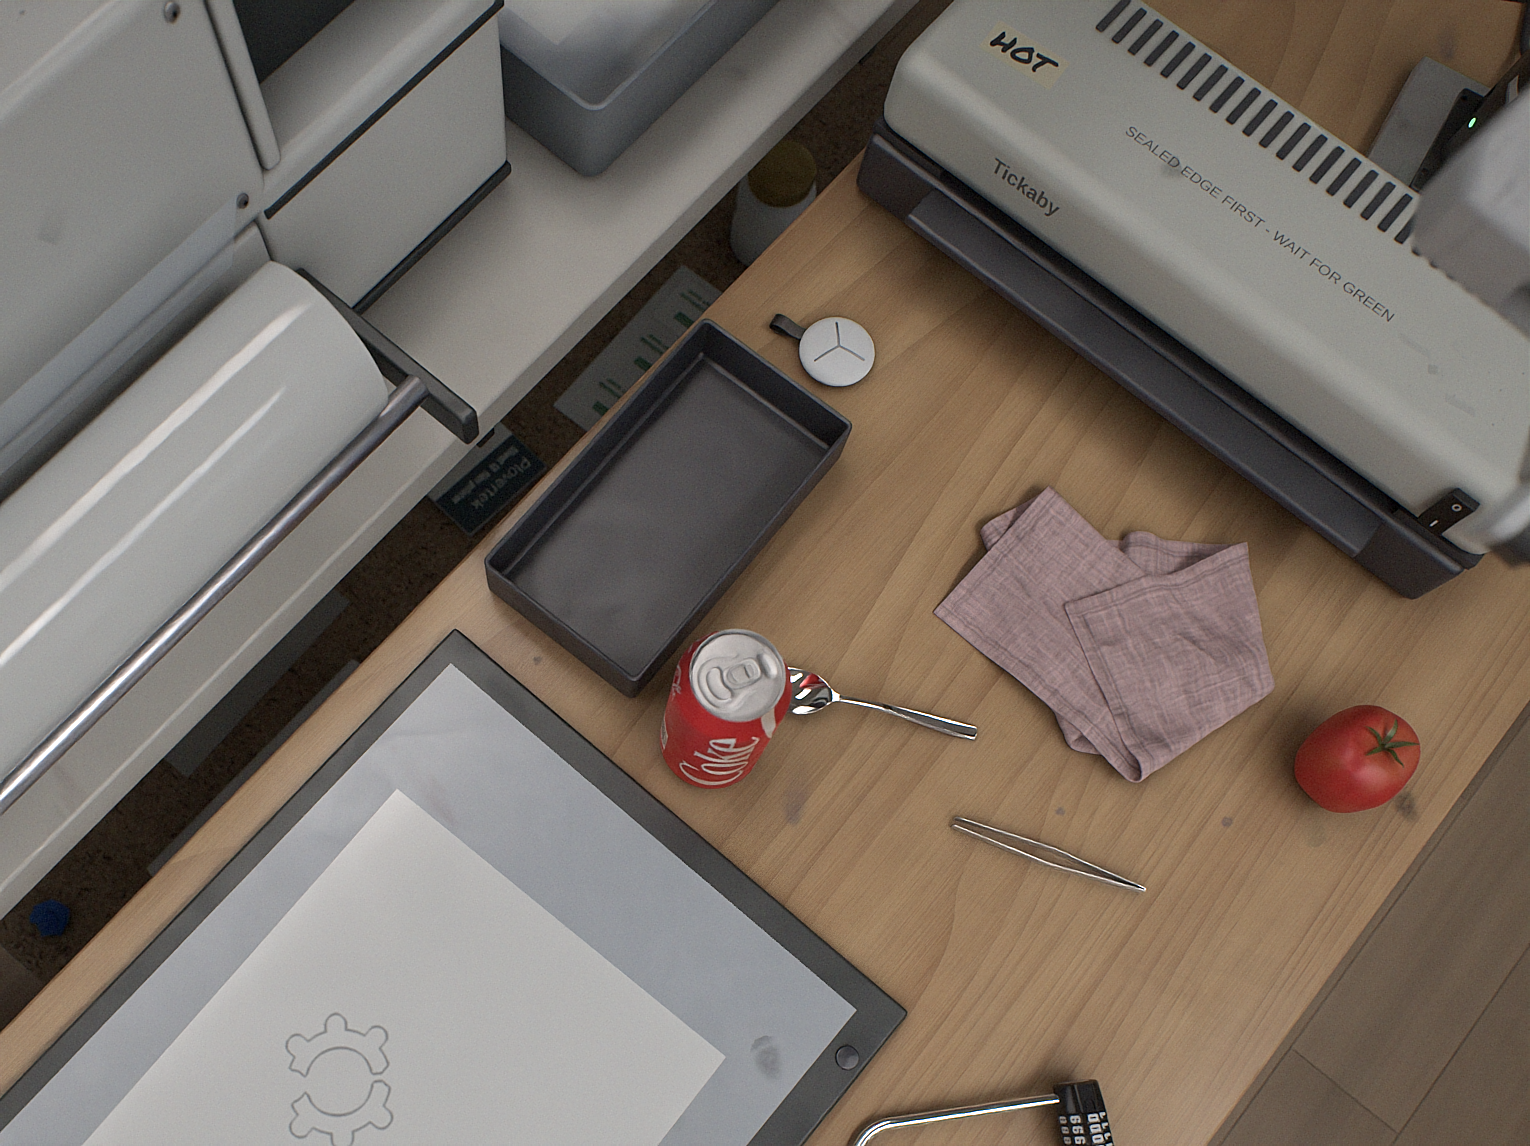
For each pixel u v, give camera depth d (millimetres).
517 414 1479
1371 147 780
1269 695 702
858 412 734
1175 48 668
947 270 758
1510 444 621
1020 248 709
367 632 1411
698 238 1542
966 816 680
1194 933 670
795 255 757
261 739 1379
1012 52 663
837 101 1594
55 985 643
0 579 513
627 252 753
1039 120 655
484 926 649
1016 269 704
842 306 750
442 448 720
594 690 690
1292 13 809
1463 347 632
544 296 745
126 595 538
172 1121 622
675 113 777
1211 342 665
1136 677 686
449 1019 637
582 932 650
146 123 505
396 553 1434
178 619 594
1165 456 734
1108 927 669
